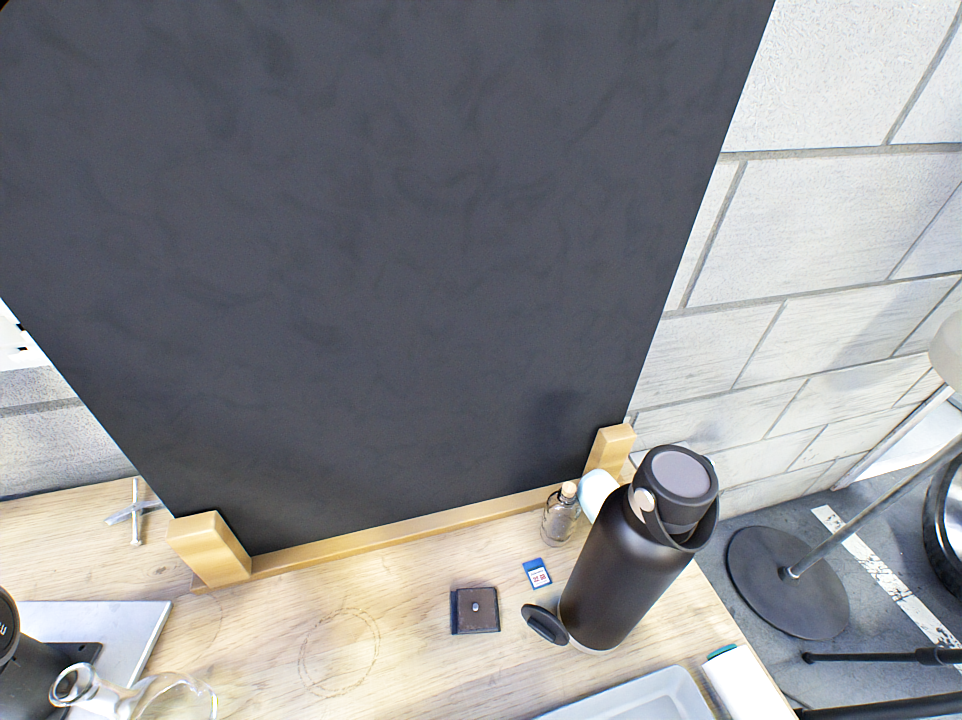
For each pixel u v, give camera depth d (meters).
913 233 0.728
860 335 0.904
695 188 0.344
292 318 0.313
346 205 0.275
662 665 0.442
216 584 0.451
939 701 0.534
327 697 0.407
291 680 0.414
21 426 0.488
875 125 0.557
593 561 0.352
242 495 0.414
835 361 0.948
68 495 0.536
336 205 0.273
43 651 0.369
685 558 0.308
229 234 0.266
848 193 0.622
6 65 0.193
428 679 0.422
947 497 1.416
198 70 0.214
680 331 0.720
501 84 0.257
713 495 0.275
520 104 0.267
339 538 0.501
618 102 0.284
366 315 0.330
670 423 0.917
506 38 0.244
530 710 0.409
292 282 0.296
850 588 1.321
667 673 0.416
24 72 0.196
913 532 1.473
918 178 0.643
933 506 1.438
